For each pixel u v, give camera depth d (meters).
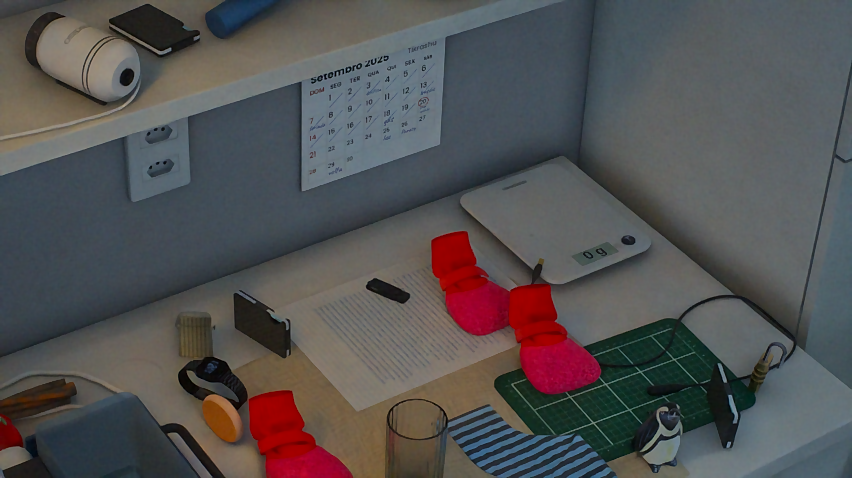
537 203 2.363
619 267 2.288
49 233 2.051
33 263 2.060
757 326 2.203
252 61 1.805
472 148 2.383
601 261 2.267
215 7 1.827
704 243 2.327
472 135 2.370
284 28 1.860
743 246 2.259
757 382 2.088
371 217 2.343
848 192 2.088
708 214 2.301
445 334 2.166
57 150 1.693
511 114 2.391
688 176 2.312
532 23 2.322
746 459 2.011
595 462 1.987
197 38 1.824
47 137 1.682
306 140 2.197
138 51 1.812
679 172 2.325
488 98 2.350
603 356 2.142
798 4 2.030
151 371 2.092
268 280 2.239
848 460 2.450
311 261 2.273
